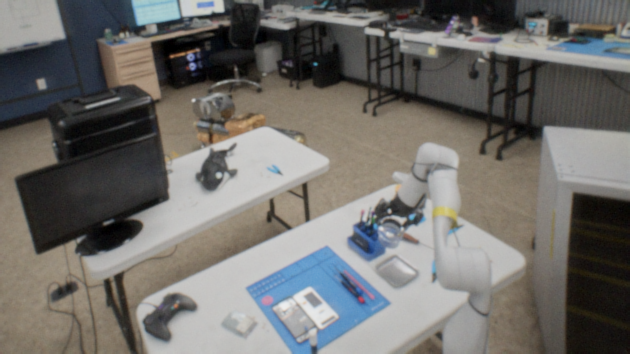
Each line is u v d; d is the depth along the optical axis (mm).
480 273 974
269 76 5851
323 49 5580
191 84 5838
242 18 5437
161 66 5810
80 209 1762
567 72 3384
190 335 1395
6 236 3058
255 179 2212
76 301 2430
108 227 1901
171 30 5352
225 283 1579
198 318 1451
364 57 5029
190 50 5678
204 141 3752
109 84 5338
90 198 1776
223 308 1478
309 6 5140
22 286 2591
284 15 5644
